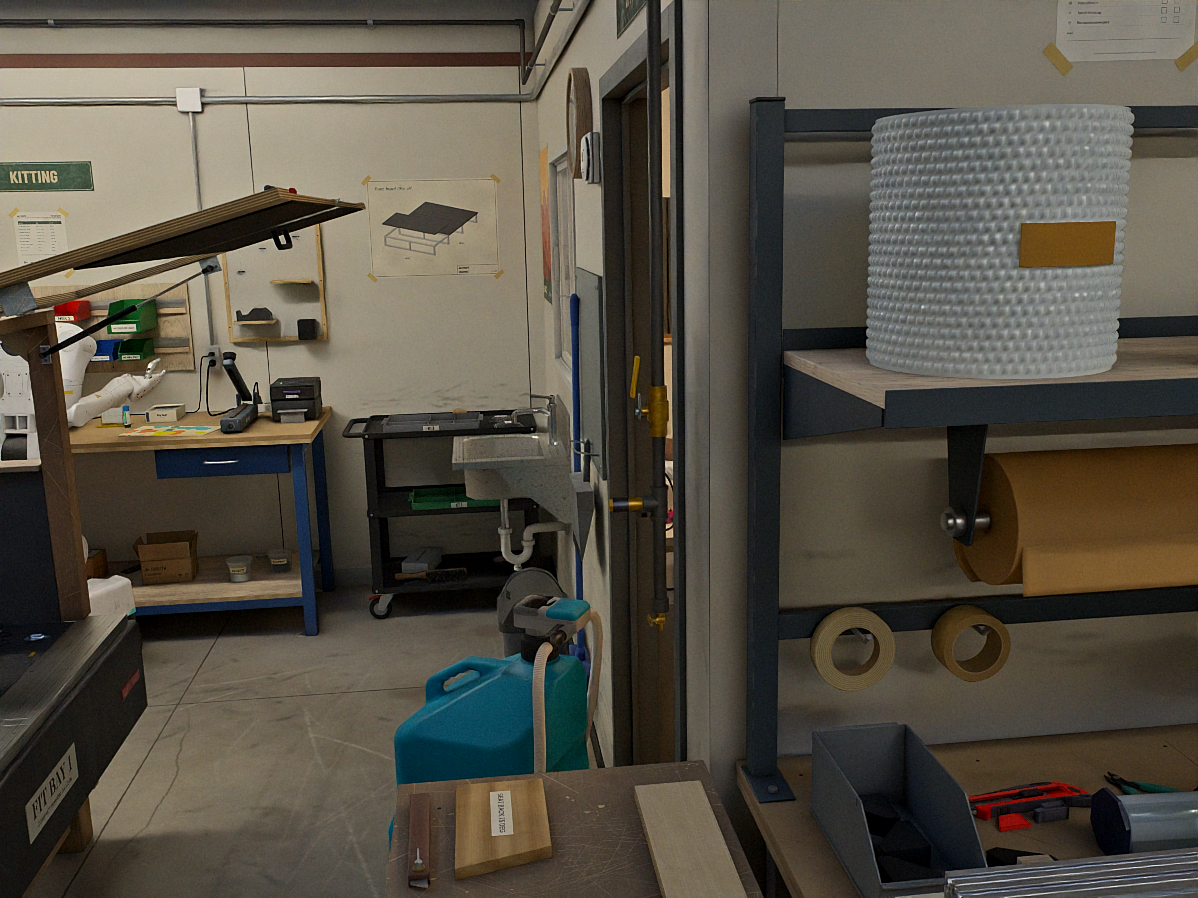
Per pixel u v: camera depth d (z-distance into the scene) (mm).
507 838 1506
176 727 3919
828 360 1441
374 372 5222
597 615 2824
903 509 1709
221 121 4918
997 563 1473
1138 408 1215
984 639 1771
